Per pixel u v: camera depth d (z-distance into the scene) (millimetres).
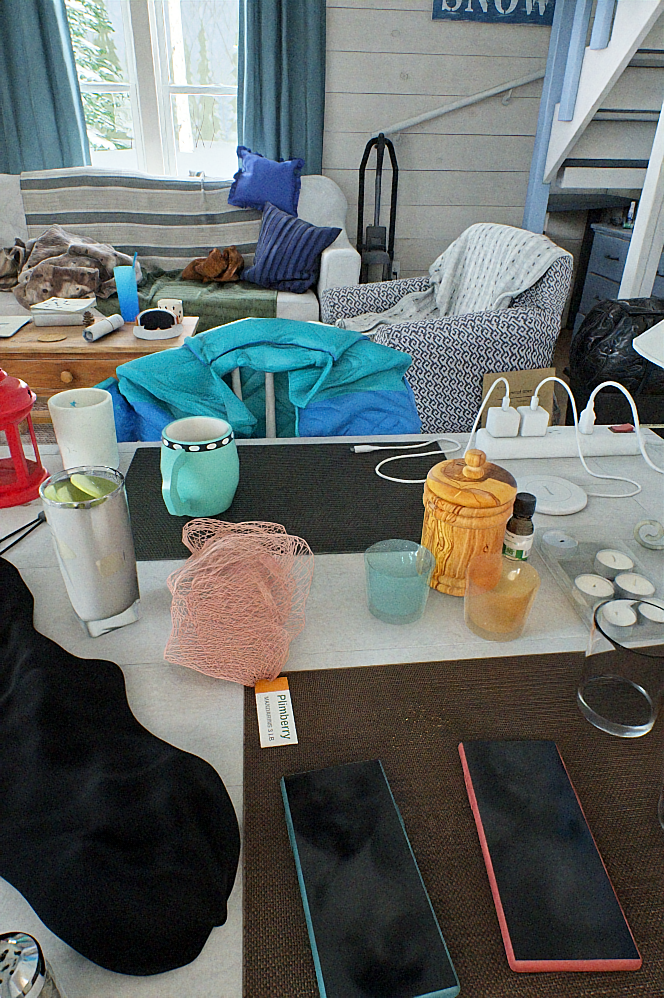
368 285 2757
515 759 468
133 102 3689
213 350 1001
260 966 358
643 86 2929
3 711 479
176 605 576
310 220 3637
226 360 996
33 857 386
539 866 399
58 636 594
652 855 418
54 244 3222
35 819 414
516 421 917
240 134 3717
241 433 1036
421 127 3855
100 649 580
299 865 399
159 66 3620
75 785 420
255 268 3407
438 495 615
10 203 3474
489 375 2322
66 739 460
